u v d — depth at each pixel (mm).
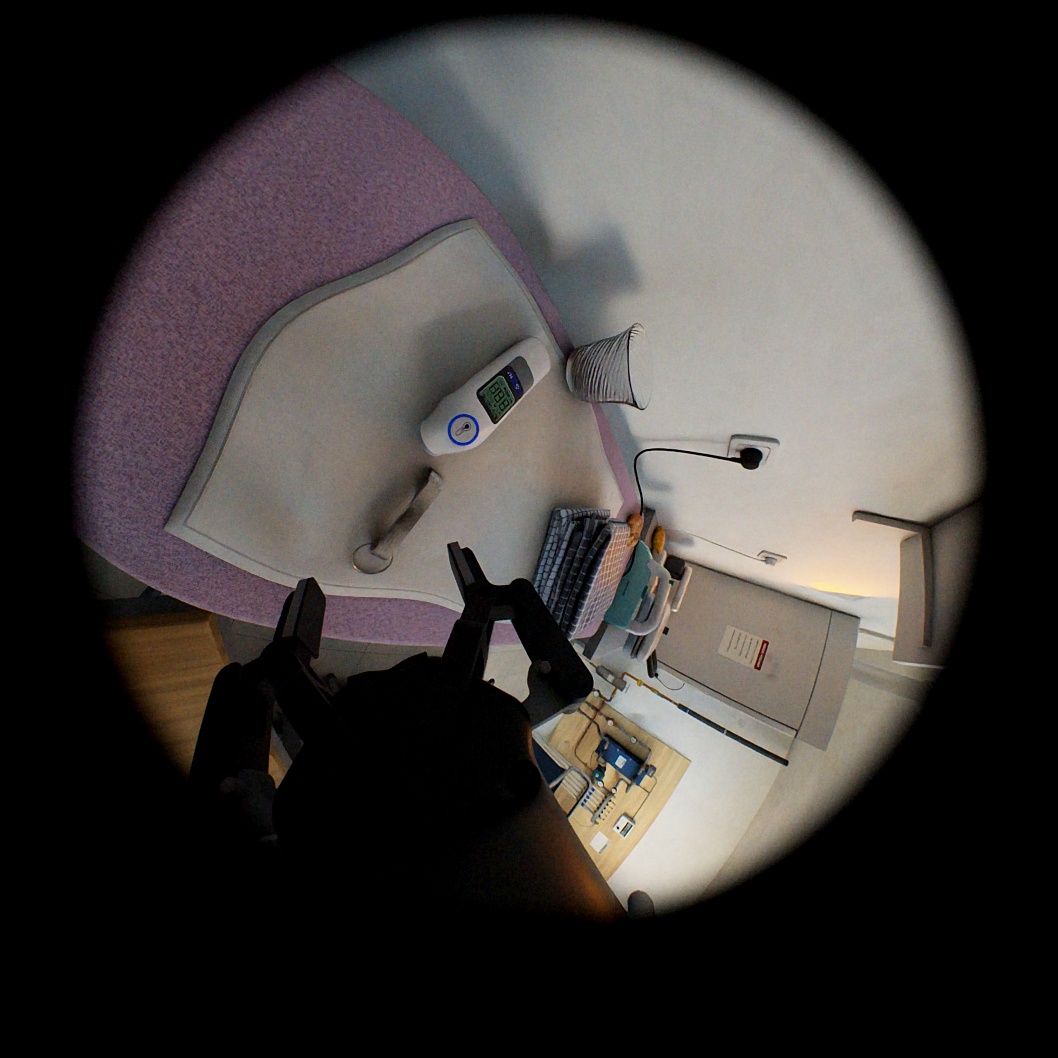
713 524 675
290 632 69
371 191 92
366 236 100
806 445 276
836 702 469
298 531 109
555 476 278
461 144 167
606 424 353
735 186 114
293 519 106
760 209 118
